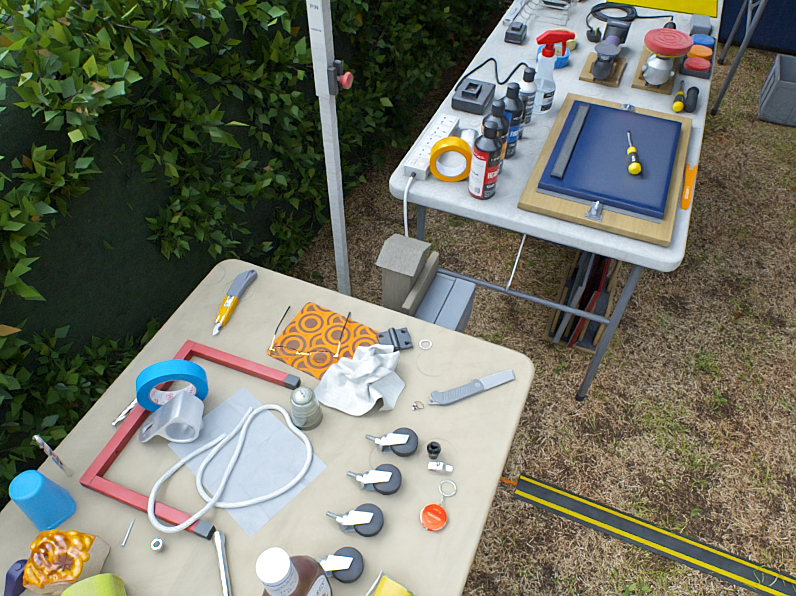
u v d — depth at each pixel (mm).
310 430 1067
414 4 2528
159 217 1446
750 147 2910
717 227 2529
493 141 1374
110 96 1012
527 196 1459
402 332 1207
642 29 2103
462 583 899
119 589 859
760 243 2461
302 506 976
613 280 2208
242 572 909
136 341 1556
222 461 1028
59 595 887
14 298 1168
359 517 934
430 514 957
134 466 1022
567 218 1422
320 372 1145
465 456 1034
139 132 1314
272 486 998
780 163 2816
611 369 2051
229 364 1144
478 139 1390
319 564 807
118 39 1157
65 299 1289
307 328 1215
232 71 1511
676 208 1433
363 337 1200
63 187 1143
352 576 882
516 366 1158
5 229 990
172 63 1278
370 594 888
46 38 994
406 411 1093
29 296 1018
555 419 1925
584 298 2233
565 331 2126
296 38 1826
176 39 1154
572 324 2154
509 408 1097
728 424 1910
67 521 960
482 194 1471
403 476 1010
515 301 2254
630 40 2048
